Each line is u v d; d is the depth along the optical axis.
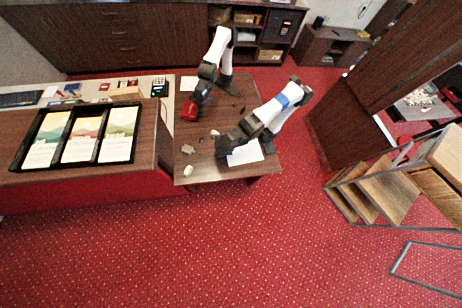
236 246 1.259
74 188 0.625
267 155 0.850
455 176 0.656
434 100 1.381
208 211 1.367
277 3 1.570
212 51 0.603
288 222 1.388
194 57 2.016
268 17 1.702
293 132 1.869
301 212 1.441
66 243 1.121
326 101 1.548
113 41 1.630
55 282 1.003
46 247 1.091
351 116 1.280
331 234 1.370
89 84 0.956
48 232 1.137
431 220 1.521
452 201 0.693
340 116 1.397
